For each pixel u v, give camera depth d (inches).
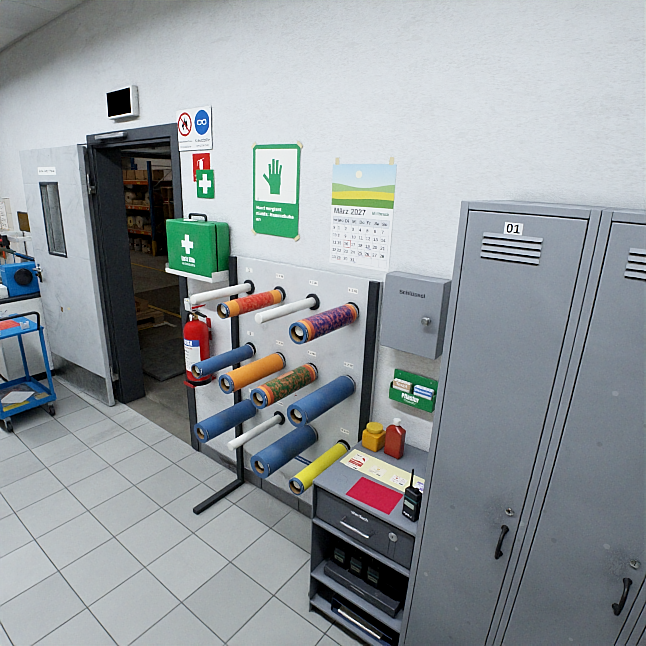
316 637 68.19
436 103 57.22
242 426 99.99
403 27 57.29
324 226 73.59
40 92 128.28
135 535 87.41
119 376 137.30
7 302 139.04
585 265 34.27
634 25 42.20
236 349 87.86
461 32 52.99
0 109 152.04
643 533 35.84
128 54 96.19
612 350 34.43
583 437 37.38
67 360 147.18
